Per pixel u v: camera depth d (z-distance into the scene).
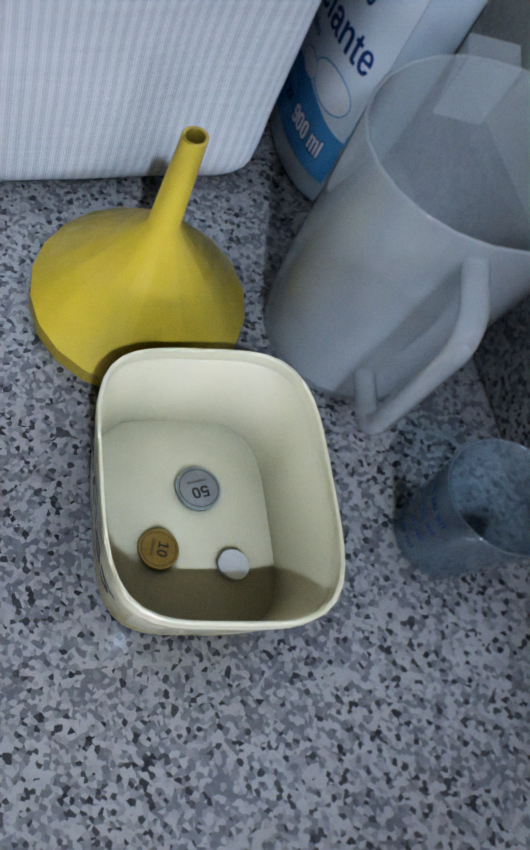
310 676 0.362
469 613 0.379
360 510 0.398
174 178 0.348
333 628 0.372
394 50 0.380
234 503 0.394
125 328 0.398
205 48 0.400
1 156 0.448
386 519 0.397
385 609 0.377
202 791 0.339
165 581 0.375
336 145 0.437
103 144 0.445
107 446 0.403
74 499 0.392
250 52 0.404
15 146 0.442
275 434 0.385
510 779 0.348
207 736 0.349
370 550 0.390
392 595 0.381
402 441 0.416
